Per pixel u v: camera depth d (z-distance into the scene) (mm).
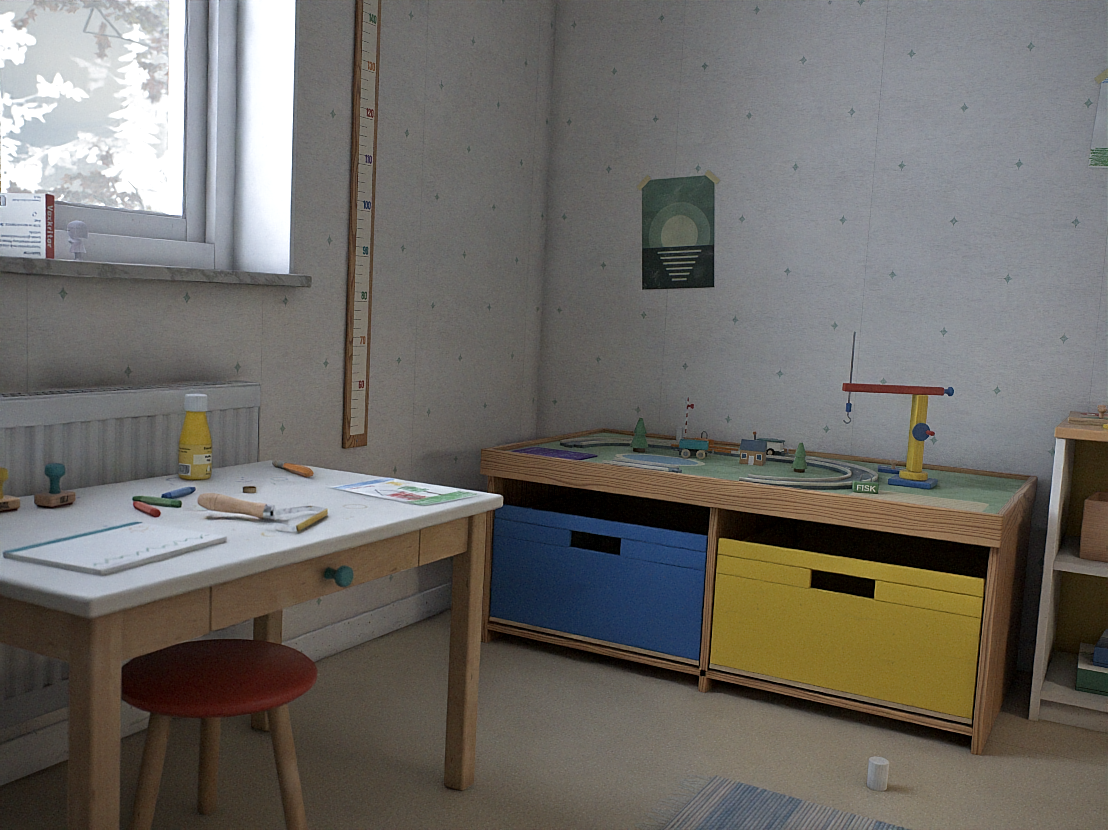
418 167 2652
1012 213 2618
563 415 3233
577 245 3172
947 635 2156
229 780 1870
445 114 2728
